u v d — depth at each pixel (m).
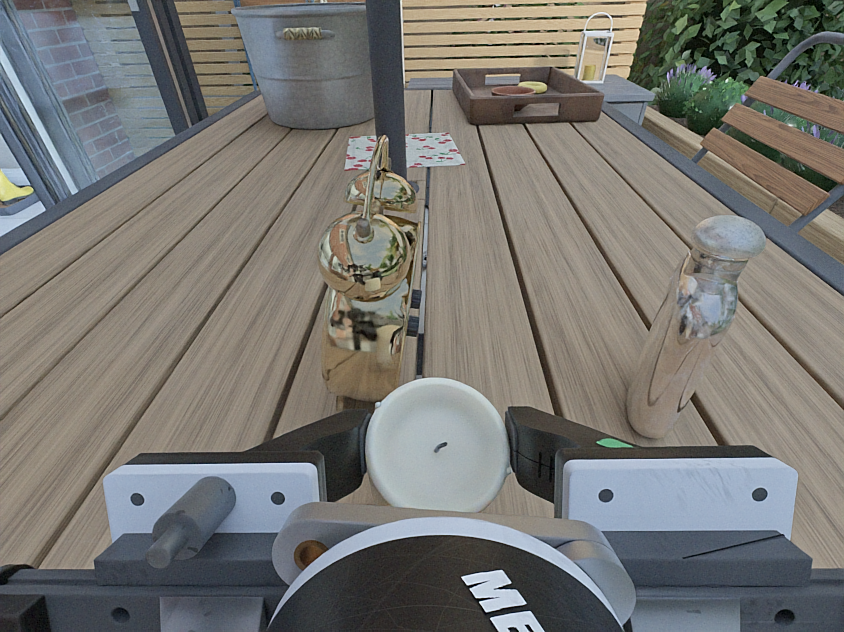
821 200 0.726
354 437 0.139
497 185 0.589
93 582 0.083
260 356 0.323
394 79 0.488
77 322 0.362
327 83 0.778
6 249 0.471
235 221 0.513
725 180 1.625
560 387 0.292
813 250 0.430
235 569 0.079
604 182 0.588
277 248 0.458
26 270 0.432
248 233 0.487
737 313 0.352
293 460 0.090
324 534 0.067
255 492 0.085
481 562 0.052
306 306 0.373
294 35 0.683
